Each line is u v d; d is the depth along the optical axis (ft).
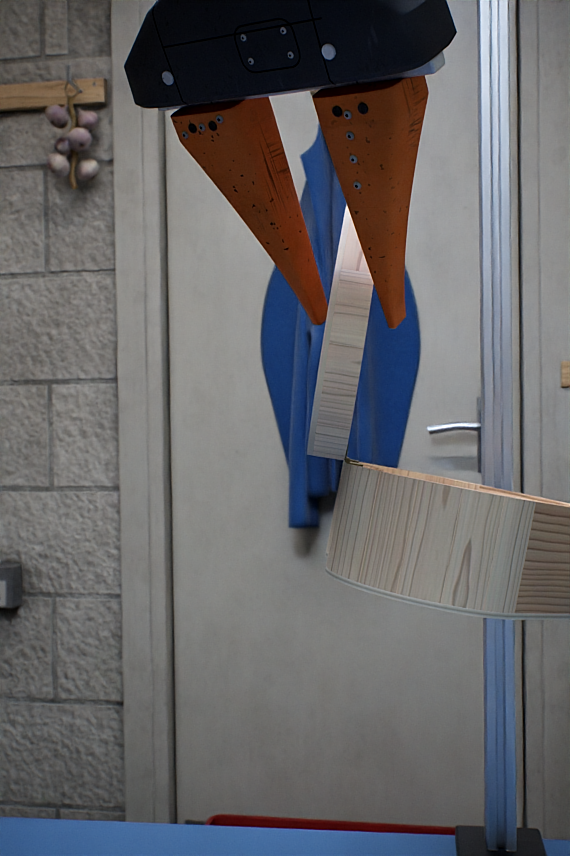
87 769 6.689
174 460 6.633
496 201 2.156
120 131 6.485
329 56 1.180
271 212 1.451
